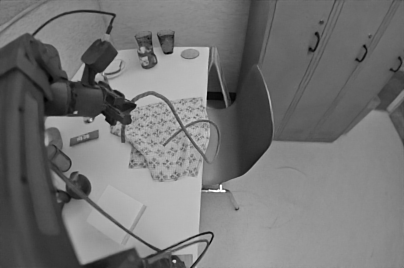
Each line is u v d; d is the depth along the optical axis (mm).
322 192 1223
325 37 696
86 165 582
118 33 1181
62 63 774
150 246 274
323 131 1313
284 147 1449
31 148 100
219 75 1177
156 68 869
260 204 1202
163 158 591
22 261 52
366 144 1445
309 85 956
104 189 537
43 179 100
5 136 80
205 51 949
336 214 1119
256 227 1116
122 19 1088
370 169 1298
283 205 1190
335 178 1278
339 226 1067
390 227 994
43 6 554
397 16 498
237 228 1118
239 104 932
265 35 741
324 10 590
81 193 210
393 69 738
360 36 643
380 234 980
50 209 92
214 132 1001
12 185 69
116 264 102
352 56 745
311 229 1079
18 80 108
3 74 103
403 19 497
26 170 84
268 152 1427
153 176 554
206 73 838
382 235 973
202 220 1153
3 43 419
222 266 985
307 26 670
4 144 77
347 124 1217
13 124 88
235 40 1218
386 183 1209
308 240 1039
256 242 1061
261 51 815
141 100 747
